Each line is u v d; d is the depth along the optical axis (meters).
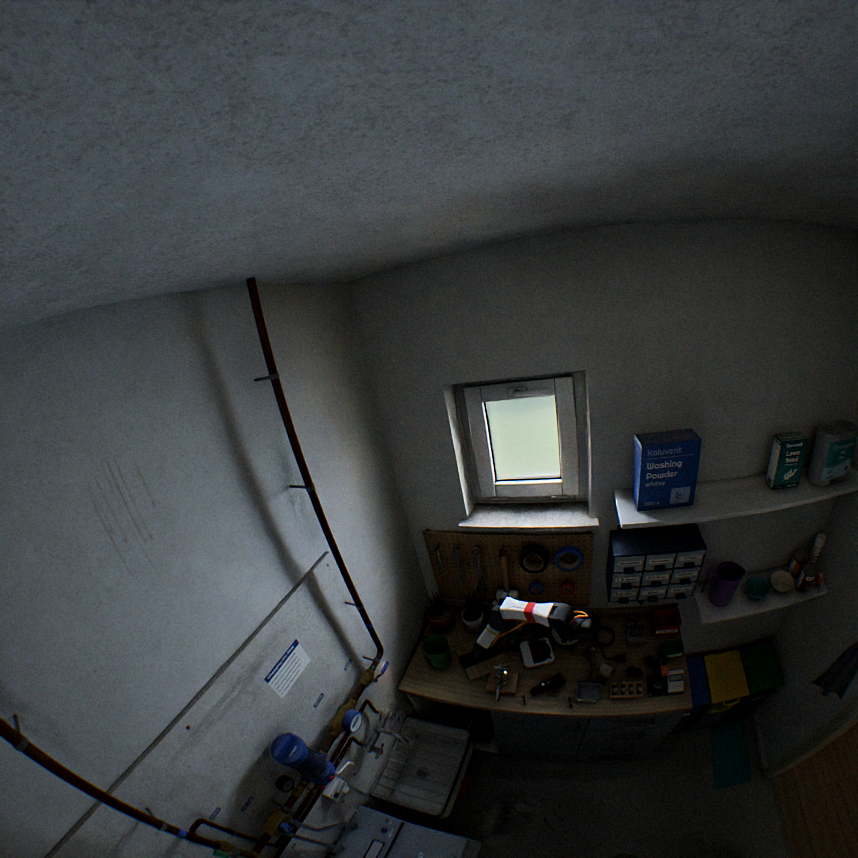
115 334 0.449
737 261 0.728
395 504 1.393
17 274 0.164
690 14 0.072
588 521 1.155
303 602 0.810
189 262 0.433
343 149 0.264
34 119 0.051
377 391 1.304
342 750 0.758
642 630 1.123
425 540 1.451
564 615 0.885
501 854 0.662
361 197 0.405
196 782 0.324
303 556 0.866
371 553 1.184
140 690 0.348
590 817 0.749
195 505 0.589
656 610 1.138
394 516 1.374
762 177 0.325
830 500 0.755
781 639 0.895
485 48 0.146
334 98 0.180
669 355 0.906
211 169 0.218
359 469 1.177
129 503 0.454
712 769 0.686
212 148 0.188
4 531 0.213
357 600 0.936
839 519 0.691
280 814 0.408
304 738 0.663
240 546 0.679
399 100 0.201
